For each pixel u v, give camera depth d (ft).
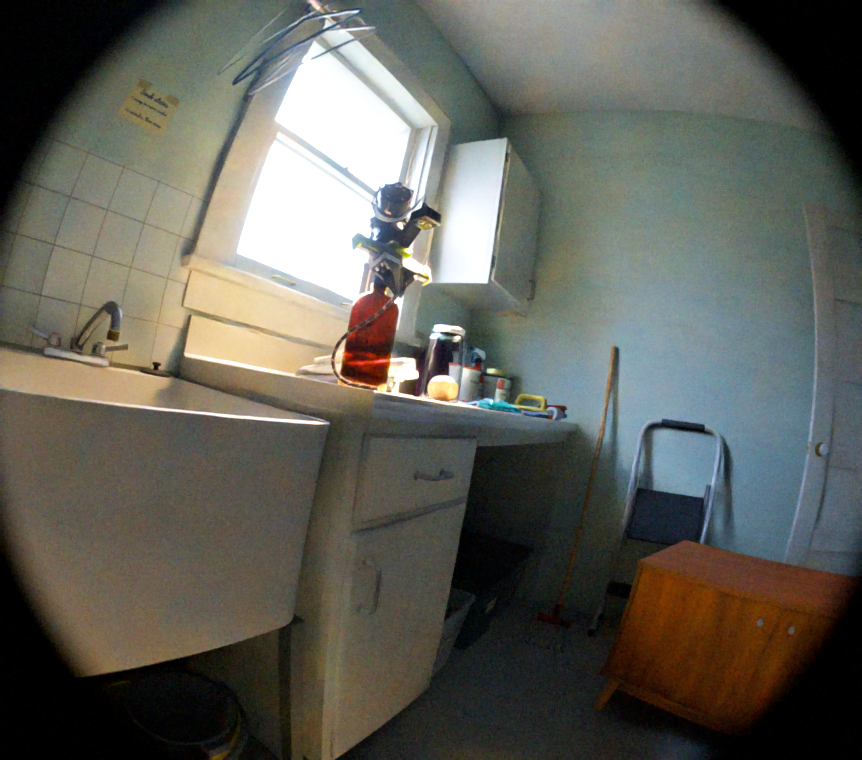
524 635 4.922
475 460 6.975
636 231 6.129
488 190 5.546
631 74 5.307
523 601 6.132
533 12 4.499
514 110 7.306
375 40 4.060
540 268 6.899
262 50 2.875
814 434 4.076
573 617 5.596
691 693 2.462
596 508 5.974
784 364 4.734
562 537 6.161
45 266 1.774
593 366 6.290
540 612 5.692
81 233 1.981
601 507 5.939
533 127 7.249
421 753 2.502
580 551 5.984
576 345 6.461
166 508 1.169
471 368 5.406
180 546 1.222
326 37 3.727
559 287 6.701
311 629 1.985
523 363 6.861
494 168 5.543
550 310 6.736
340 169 4.362
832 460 3.851
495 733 2.864
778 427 4.694
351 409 1.977
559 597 5.422
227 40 2.510
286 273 3.983
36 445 0.739
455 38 5.442
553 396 6.550
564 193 6.814
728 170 5.316
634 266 6.108
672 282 5.777
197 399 2.579
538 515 6.332
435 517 2.749
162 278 2.681
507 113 7.458
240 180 3.085
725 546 4.858
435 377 3.523
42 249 1.722
